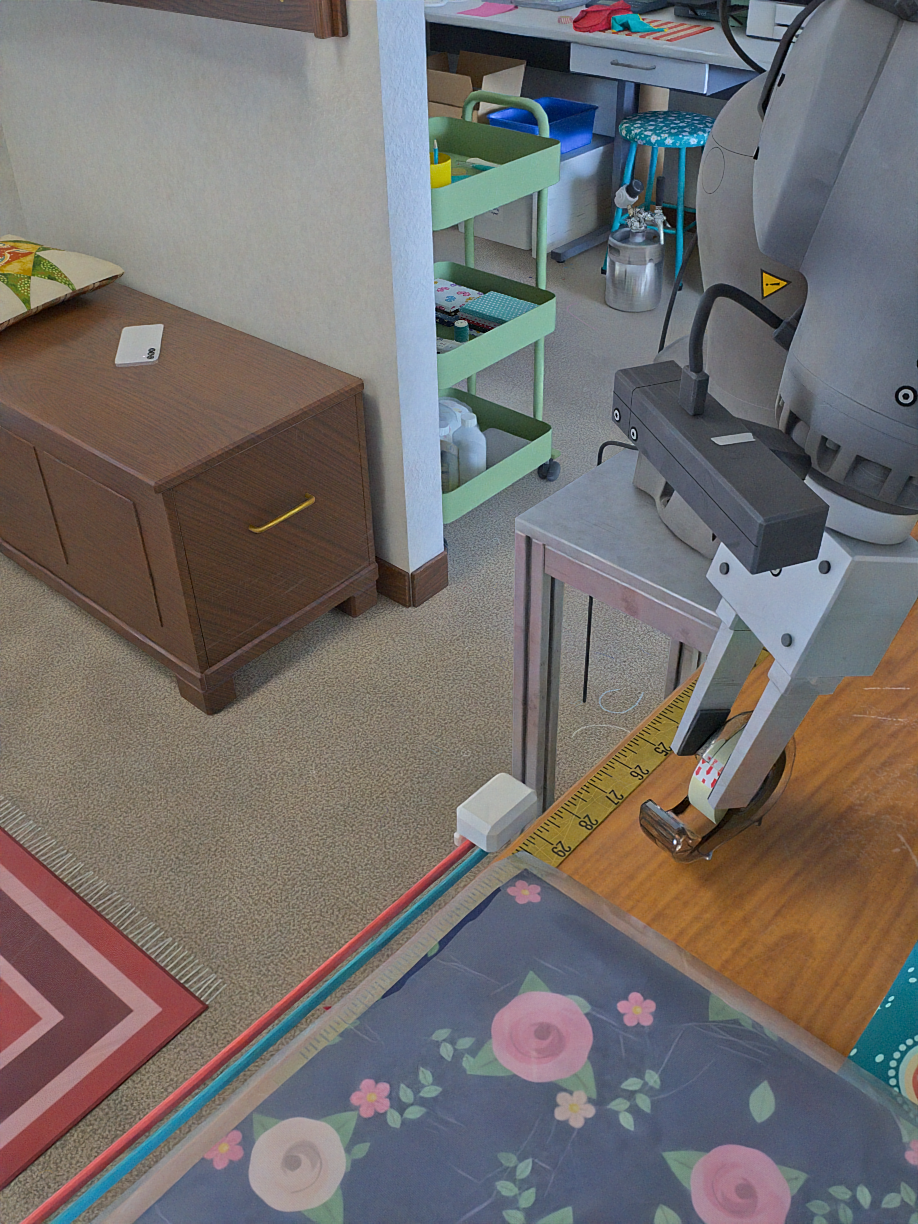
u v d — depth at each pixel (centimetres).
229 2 176.2
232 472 183.5
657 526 116.1
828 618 48.3
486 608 226.2
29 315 217.0
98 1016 154.7
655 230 336.4
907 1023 50.2
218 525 185.9
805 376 45.4
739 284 96.4
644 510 118.5
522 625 125.8
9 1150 139.5
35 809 186.1
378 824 182.0
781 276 94.2
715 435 44.7
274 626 206.7
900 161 38.3
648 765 66.9
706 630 106.5
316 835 180.5
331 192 184.7
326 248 192.2
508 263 373.7
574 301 347.2
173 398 193.0
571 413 289.9
